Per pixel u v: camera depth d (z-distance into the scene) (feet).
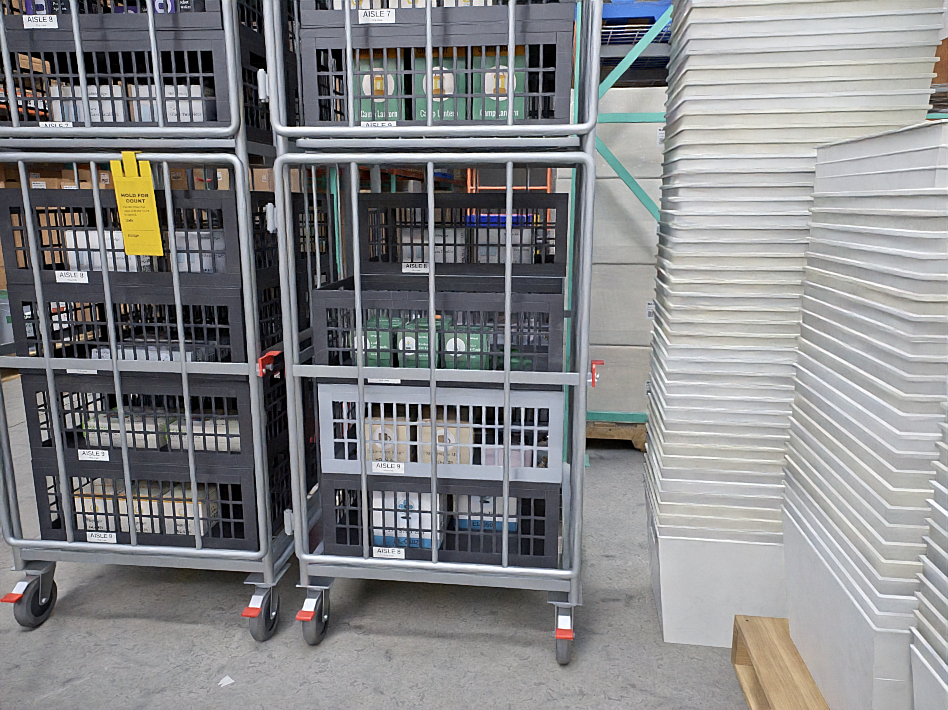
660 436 5.454
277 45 4.755
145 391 5.548
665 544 5.467
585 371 4.893
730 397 5.158
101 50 5.073
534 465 5.305
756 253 4.924
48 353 5.364
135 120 5.397
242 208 4.939
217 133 4.848
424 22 4.777
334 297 5.212
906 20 4.541
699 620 5.642
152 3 4.747
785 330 5.027
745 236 4.926
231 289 5.287
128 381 5.546
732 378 5.141
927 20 4.527
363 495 5.296
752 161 4.822
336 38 4.867
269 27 4.663
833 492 4.139
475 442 6.149
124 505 6.017
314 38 4.885
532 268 6.173
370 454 5.434
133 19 5.000
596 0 4.398
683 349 5.145
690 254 4.980
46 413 5.920
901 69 4.599
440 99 4.869
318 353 5.318
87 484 6.212
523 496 5.361
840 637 4.138
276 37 4.743
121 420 5.404
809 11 4.594
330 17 4.840
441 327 5.163
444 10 4.747
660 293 5.747
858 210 3.904
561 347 5.085
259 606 5.549
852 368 3.922
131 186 4.999
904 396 3.362
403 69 5.011
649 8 8.979
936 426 3.394
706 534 5.412
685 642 5.723
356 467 5.469
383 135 4.731
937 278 3.243
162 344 5.447
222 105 5.055
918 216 3.294
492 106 4.994
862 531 3.800
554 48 5.481
